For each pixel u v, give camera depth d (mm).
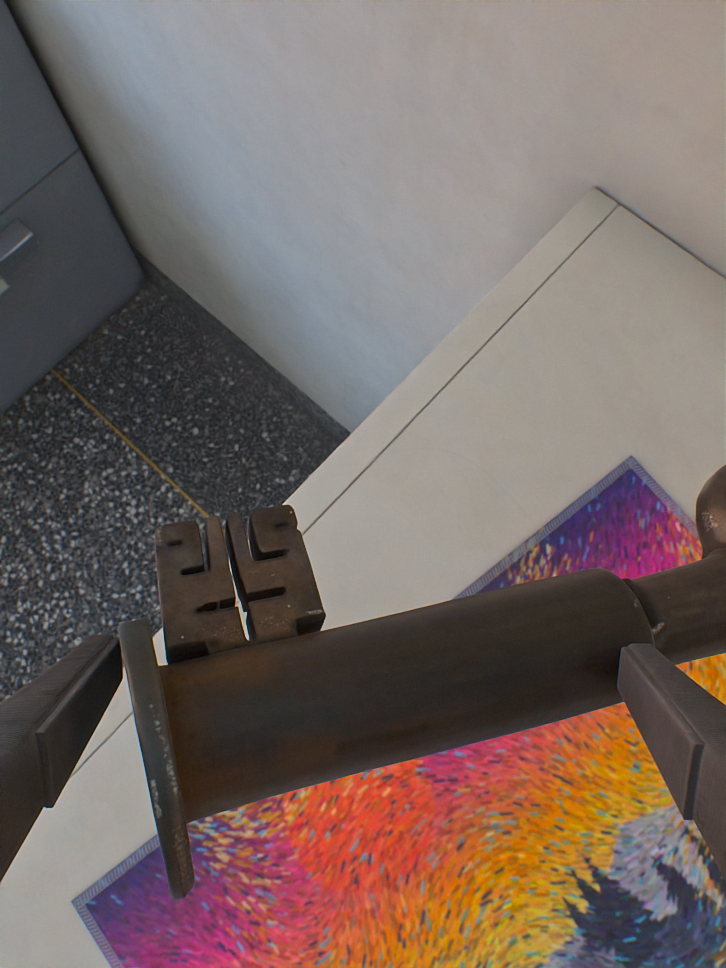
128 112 865
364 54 491
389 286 724
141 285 1412
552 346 402
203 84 682
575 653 117
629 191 418
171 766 91
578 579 127
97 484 1313
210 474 1314
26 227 1084
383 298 753
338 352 972
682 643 128
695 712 96
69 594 1258
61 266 1190
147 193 1042
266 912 325
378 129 543
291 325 1027
